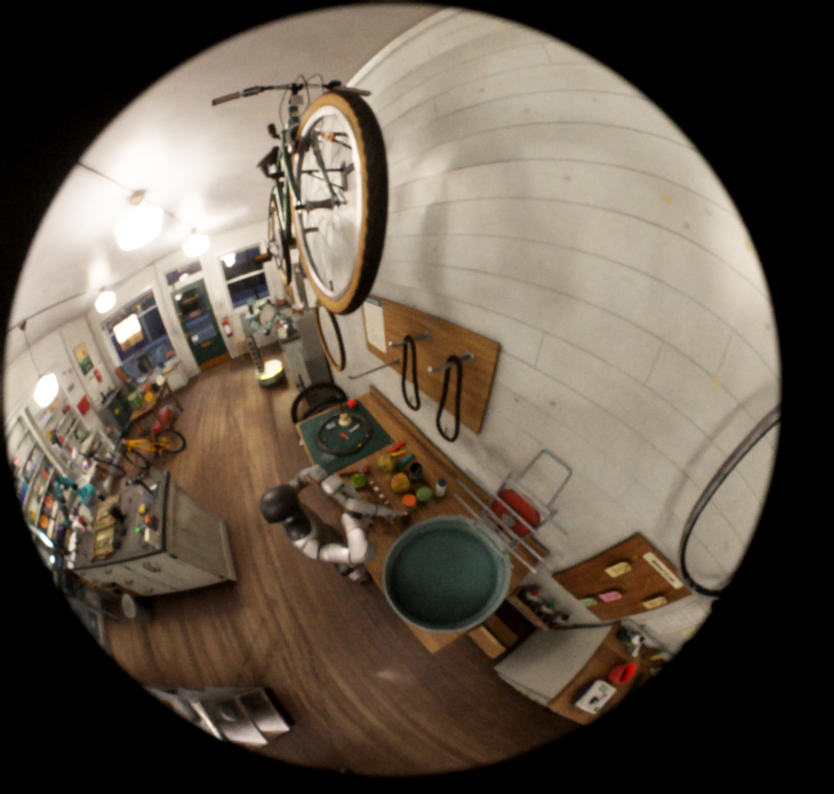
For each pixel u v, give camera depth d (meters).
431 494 0.965
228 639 0.644
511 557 0.687
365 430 1.352
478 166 0.359
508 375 0.614
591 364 0.376
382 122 0.454
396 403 1.410
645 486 0.274
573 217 0.264
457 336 0.715
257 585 1.141
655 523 0.227
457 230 0.537
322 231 1.380
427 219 0.604
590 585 0.404
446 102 0.254
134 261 1.513
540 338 0.477
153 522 0.697
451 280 0.654
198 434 2.561
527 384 0.563
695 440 0.147
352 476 1.107
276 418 2.798
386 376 1.385
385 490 1.033
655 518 0.230
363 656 0.763
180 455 2.212
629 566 0.256
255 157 0.904
